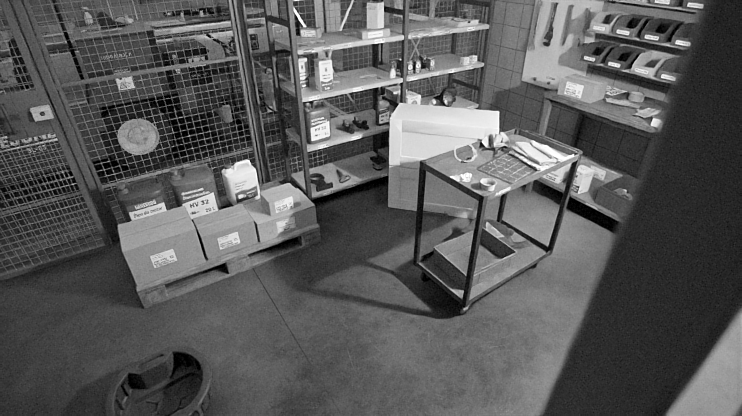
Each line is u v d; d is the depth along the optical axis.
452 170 2.134
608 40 3.064
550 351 2.142
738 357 0.288
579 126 3.446
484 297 2.480
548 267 2.701
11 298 2.482
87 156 2.644
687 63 0.095
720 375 0.276
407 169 3.096
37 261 2.784
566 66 3.421
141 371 1.876
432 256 2.606
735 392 0.265
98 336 2.241
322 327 2.298
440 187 3.110
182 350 1.977
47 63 2.303
